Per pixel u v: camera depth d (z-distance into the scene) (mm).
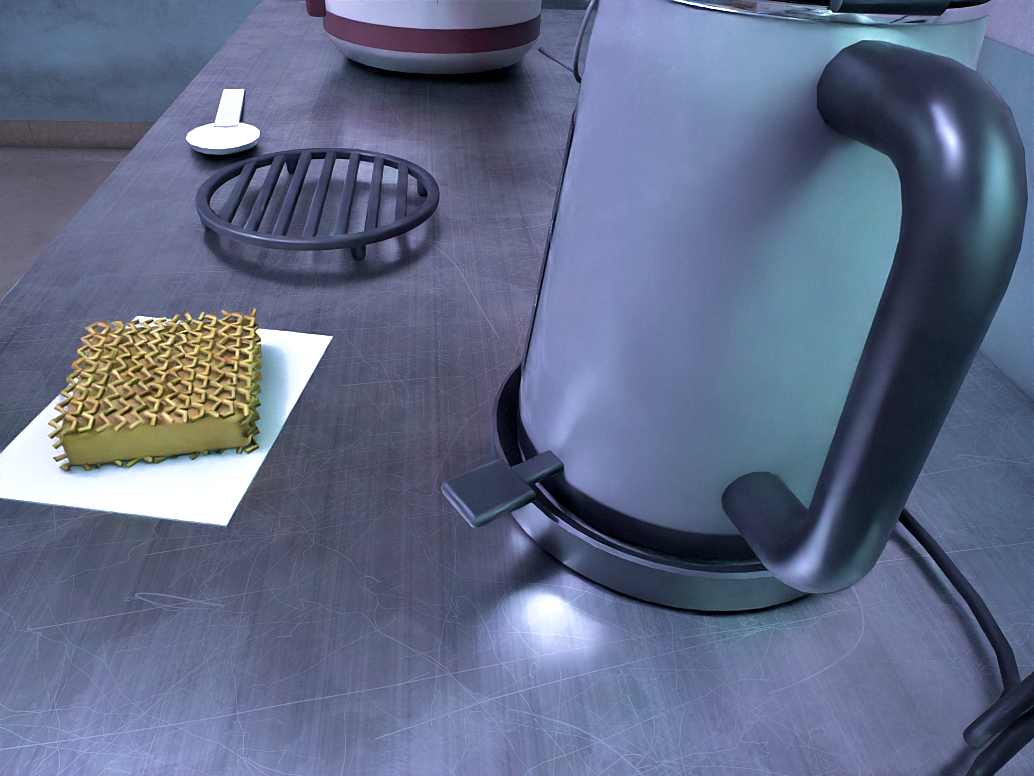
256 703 258
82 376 359
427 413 388
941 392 174
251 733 250
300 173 589
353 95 815
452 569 308
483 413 390
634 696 267
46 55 2643
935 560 316
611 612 295
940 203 157
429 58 842
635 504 288
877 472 189
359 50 859
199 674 266
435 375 414
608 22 235
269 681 265
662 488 278
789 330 240
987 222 153
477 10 822
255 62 901
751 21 199
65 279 478
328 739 249
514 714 259
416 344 438
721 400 254
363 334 443
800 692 271
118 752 243
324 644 278
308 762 243
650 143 227
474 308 473
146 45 2653
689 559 299
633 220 241
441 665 273
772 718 263
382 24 825
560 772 244
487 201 606
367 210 541
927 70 167
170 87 2744
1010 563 325
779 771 248
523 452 336
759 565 294
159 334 388
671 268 239
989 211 153
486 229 565
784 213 220
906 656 285
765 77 204
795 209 219
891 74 174
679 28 210
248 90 812
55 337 426
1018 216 155
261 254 517
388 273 504
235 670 268
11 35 2595
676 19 210
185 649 273
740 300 236
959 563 323
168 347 378
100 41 2631
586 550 297
